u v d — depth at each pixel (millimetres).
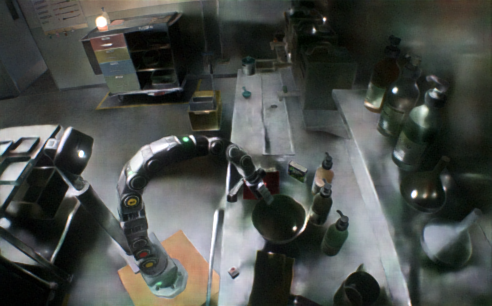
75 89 3669
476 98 443
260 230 949
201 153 642
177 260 990
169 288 908
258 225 958
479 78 429
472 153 463
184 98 3265
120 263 1747
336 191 1089
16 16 3766
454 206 469
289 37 1429
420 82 643
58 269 1546
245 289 817
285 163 1215
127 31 2570
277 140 1324
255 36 3167
